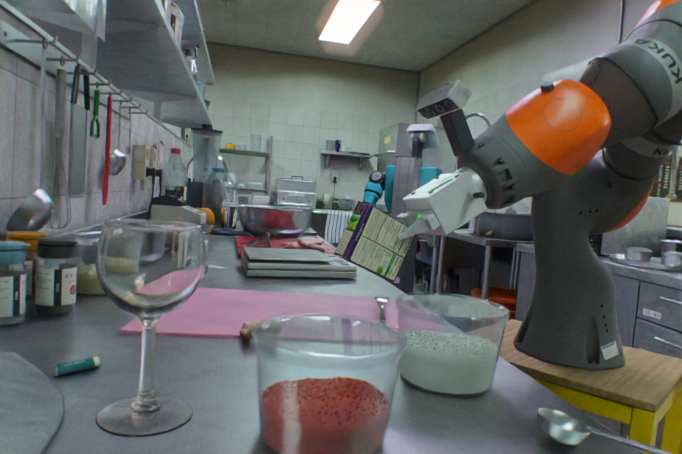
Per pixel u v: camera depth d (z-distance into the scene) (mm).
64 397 420
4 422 354
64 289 660
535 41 3731
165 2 1480
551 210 1082
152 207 1803
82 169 1064
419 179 2678
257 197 3527
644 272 1847
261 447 368
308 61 5854
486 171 634
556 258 1091
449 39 4856
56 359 504
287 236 1842
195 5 2077
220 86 5651
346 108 6003
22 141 841
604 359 1052
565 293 1084
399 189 2659
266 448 367
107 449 346
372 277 1153
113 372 485
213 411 420
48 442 343
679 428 1137
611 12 2940
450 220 614
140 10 1269
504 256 3980
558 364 1066
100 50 1708
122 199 1618
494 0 3834
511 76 4044
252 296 846
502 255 4011
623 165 979
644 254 2023
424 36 4823
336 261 1147
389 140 4923
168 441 365
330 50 5544
